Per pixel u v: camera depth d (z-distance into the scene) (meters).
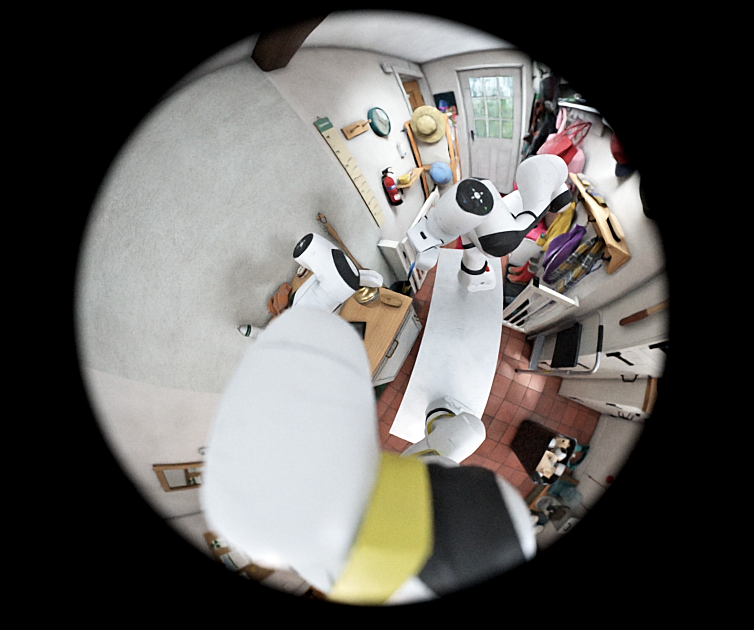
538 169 0.113
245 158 0.260
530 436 0.483
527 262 0.959
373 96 0.383
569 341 0.386
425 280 1.677
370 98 0.386
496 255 0.237
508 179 1.249
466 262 0.550
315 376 0.063
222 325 0.441
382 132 0.576
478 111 0.597
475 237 0.389
